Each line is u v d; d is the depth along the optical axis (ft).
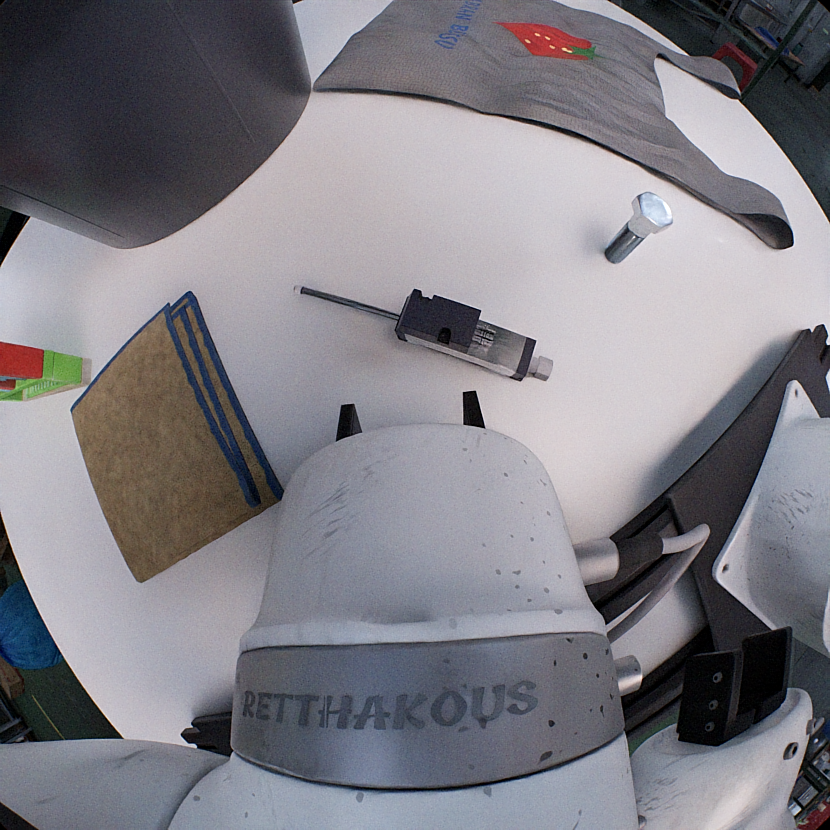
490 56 0.625
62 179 0.312
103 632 0.660
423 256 0.629
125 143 0.347
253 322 0.648
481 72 0.615
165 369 0.636
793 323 0.552
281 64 0.469
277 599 0.208
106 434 0.646
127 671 0.650
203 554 0.638
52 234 0.748
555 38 0.617
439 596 0.181
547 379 0.575
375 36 0.597
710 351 0.577
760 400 0.452
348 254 0.640
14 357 0.424
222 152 0.538
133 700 0.647
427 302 0.538
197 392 0.627
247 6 0.268
